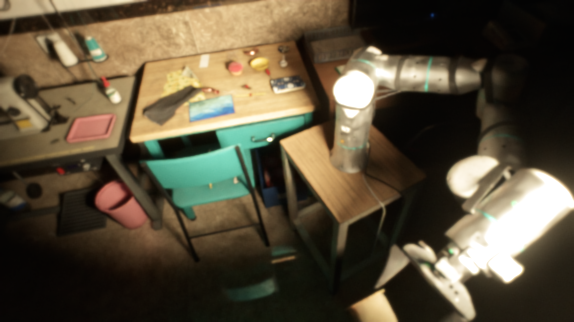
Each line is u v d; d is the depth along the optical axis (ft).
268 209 6.611
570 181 6.677
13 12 5.115
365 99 3.136
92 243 6.299
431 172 7.030
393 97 5.319
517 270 1.662
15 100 4.515
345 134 3.644
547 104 6.969
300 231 5.732
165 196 4.633
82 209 6.547
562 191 1.704
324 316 5.179
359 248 5.931
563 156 7.134
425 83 3.052
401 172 3.993
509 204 1.773
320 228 6.253
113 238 6.349
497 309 5.112
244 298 5.437
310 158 4.232
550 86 6.556
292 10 5.925
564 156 7.132
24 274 5.940
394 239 5.101
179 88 5.284
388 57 3.222
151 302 5.475
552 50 6.008
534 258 5.631
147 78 5.540
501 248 1.737
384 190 3.824
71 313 5.423
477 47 5.822
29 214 6.650
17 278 5.895
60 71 5.888
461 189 2.053
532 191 1.745
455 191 2.086
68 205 6.590
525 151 2.447
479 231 1.787
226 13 5.727
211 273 5.762
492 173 1.969
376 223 6.261
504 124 2.548
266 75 5.407
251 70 5.534
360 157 3.934
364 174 4.004
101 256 6.101
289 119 4.993
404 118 6.065
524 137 2.508
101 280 5.784
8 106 4.560
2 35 5.236
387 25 6.235
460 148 5.480
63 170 4.692
